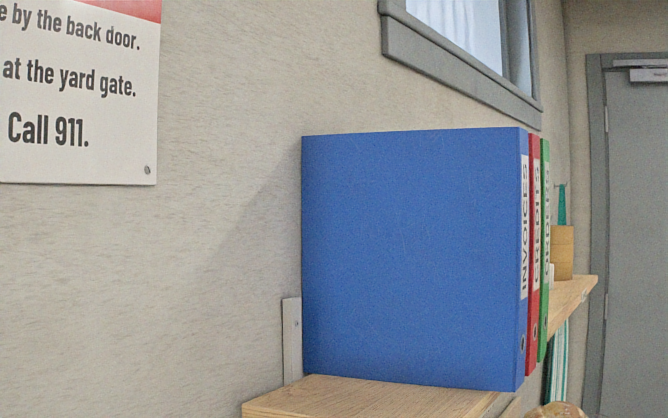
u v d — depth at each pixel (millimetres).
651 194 2814
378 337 805
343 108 958
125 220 583
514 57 2198
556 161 2616
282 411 685
